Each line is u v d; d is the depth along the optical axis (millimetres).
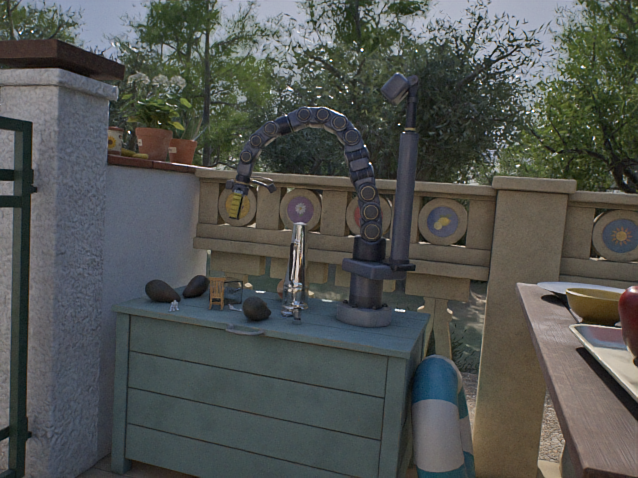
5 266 1515
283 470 1489
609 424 437
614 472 357
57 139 1432
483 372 1758
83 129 1517
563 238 1715
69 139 1470
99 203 1608
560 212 1653
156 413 1611
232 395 1525
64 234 1486
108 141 1709
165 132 1963
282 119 1607
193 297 1801
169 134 1982
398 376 1362
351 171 1576
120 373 1637
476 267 1773
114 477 1643
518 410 1730
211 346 1536
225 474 1549
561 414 469
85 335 1604
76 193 1514
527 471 1734
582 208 1692
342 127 1580
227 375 1526
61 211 1467
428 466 1361
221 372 1531
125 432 1651
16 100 1464
